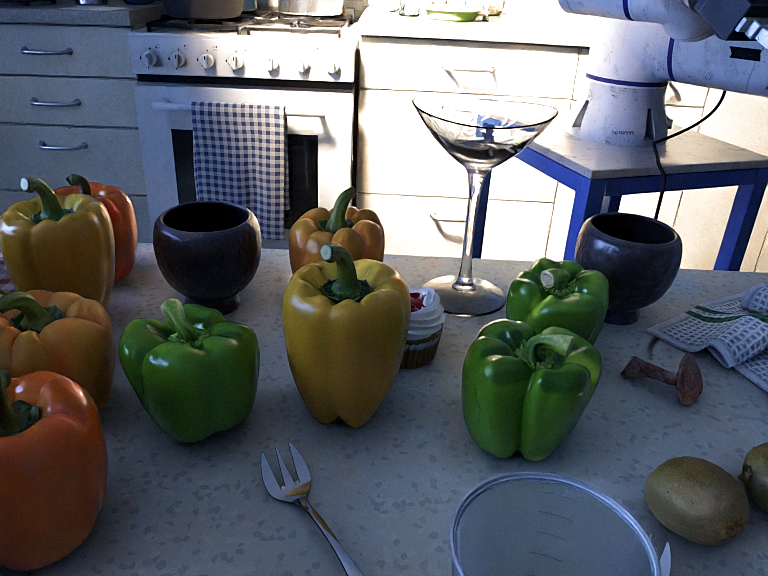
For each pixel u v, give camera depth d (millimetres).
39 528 294
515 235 1961
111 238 510
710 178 1153
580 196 1091
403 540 350
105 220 500
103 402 424
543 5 2182
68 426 300
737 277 674
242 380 392
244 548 340
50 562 315
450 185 1892
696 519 332
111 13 1670
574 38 1677
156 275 620
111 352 415
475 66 1735
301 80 1723
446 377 490
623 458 416
